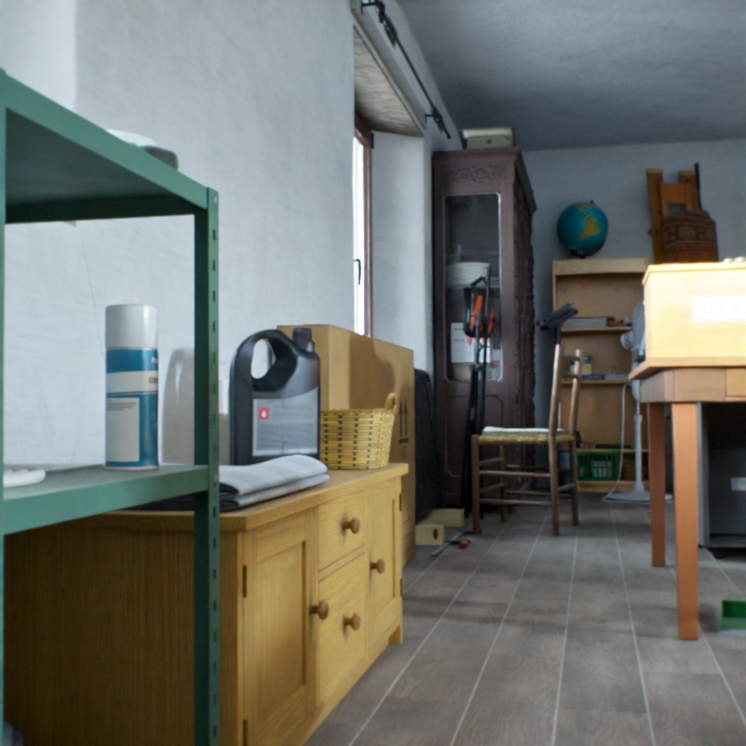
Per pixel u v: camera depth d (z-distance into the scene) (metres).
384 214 5.207
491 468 5.437
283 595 1.548
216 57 2.364
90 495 0.964
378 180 5.200
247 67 2.581
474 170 5.500
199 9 2.257
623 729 1.807
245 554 1.377
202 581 1.290
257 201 2.646
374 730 1.811
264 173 2.706
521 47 5.168
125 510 1.398
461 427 5.479
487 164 5.487
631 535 4.492
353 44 3.949
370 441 2.255
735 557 3.825
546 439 4.506
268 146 2.740
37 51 1.680
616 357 7.033
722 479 4.005
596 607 2.899
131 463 1.179
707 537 3.743
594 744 1.728
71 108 1.709
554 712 1.910
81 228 1.728
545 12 4.726
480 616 2.786
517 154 5.451
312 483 1.722
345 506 1.935
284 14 2.907
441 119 5.180
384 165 5.218
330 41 3.423
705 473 4.021
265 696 1.457
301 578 1.664
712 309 2.463
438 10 4.705
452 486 5.475
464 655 2.352
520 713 1.905
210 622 1.254
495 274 6.013
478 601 3.000
